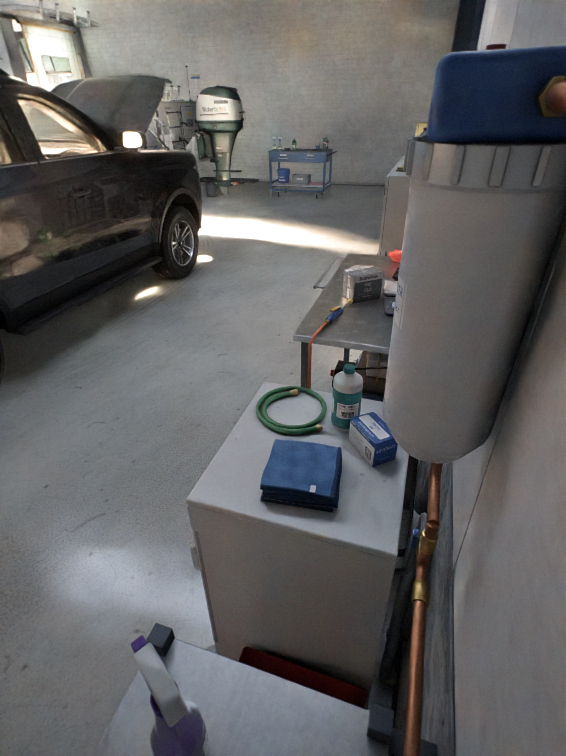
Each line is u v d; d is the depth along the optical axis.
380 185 10.255
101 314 4.224
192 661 0.745
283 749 0.643
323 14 8.955
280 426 1.366
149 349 3.603
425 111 9.242
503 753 0.395
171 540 2.021
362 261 2.641
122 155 3.783
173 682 0.509
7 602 1.787
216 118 7.813
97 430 2.715
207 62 10.091
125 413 2.859
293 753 0.639
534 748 0.332
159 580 1.853
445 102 0.388
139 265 4.201
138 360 3.451
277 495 1.095
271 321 4.025
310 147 10.316
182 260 4.976
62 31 8.546
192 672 0.731
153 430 2.705
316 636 1.286
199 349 3.588
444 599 0.807
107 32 10.456
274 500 1.122
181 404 2.934
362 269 2.096
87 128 3.453
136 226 4.037
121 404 2.946
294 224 7.201
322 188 9.255
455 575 0.753
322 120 9.944
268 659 1.377
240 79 10.052
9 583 1.857
